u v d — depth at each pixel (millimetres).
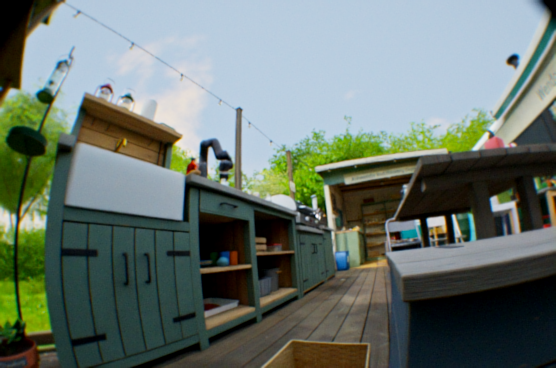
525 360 73
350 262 4543
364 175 4350
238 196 1222
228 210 1164
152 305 655
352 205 6590
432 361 122
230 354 807
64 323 339
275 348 870
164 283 726
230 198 1192
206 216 1150
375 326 983
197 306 865
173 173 818
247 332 1100
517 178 450
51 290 326
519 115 1239
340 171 4644
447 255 201
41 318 1179
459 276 110
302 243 2131
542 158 325
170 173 803
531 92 861
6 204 3865
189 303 822
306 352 592
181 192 858
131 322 557
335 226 4915
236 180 2290
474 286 103
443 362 117
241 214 1272
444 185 587
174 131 1239
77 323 376
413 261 207
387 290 1782
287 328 1141
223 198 1135
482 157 421
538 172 369
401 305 203
